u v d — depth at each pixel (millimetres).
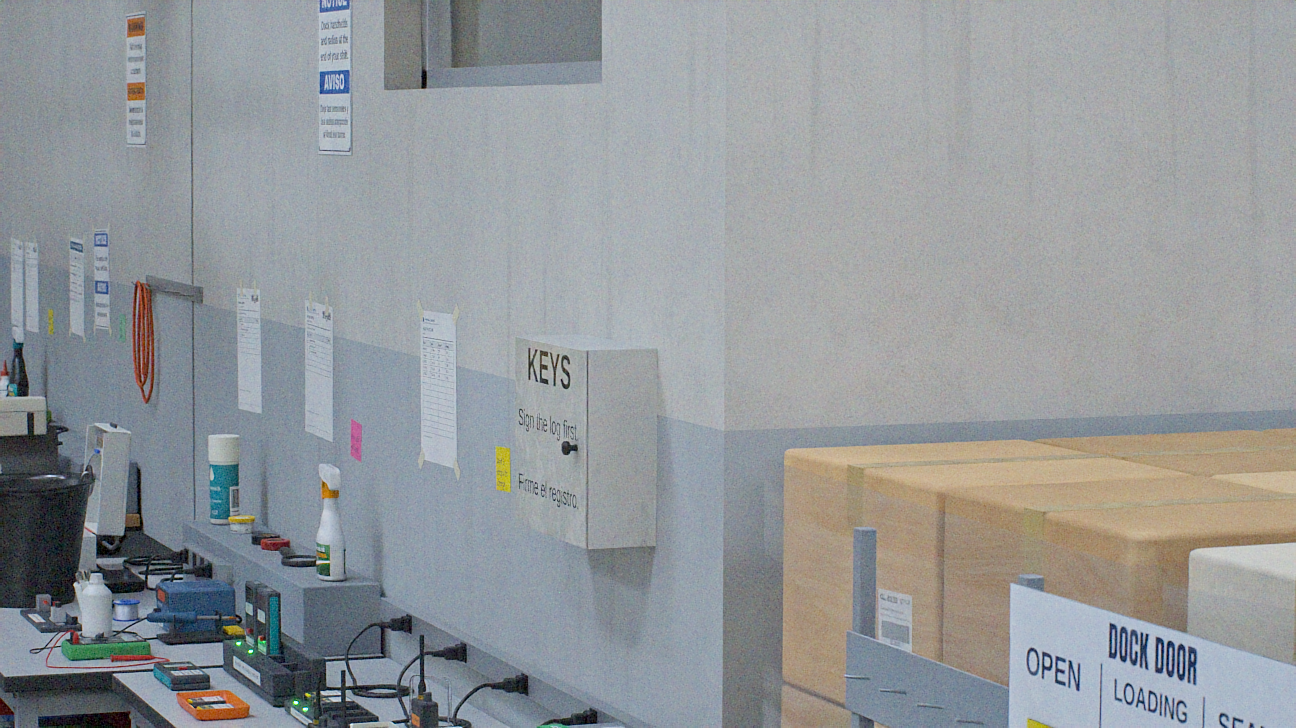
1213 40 4654
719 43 4388
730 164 4383
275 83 6727
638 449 4645
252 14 6907
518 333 5241
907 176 4484
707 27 4428
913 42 4472
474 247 5452
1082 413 4619
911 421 4516
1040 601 3362
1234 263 4696
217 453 6843
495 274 5347
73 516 6572
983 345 4550
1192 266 4669
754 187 4399
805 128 4421
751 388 4420
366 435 6124
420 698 4838
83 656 5915
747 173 4393
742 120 4384
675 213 4562
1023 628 3400
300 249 6561
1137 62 4609
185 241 7585
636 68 4694
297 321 6598
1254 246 4707
